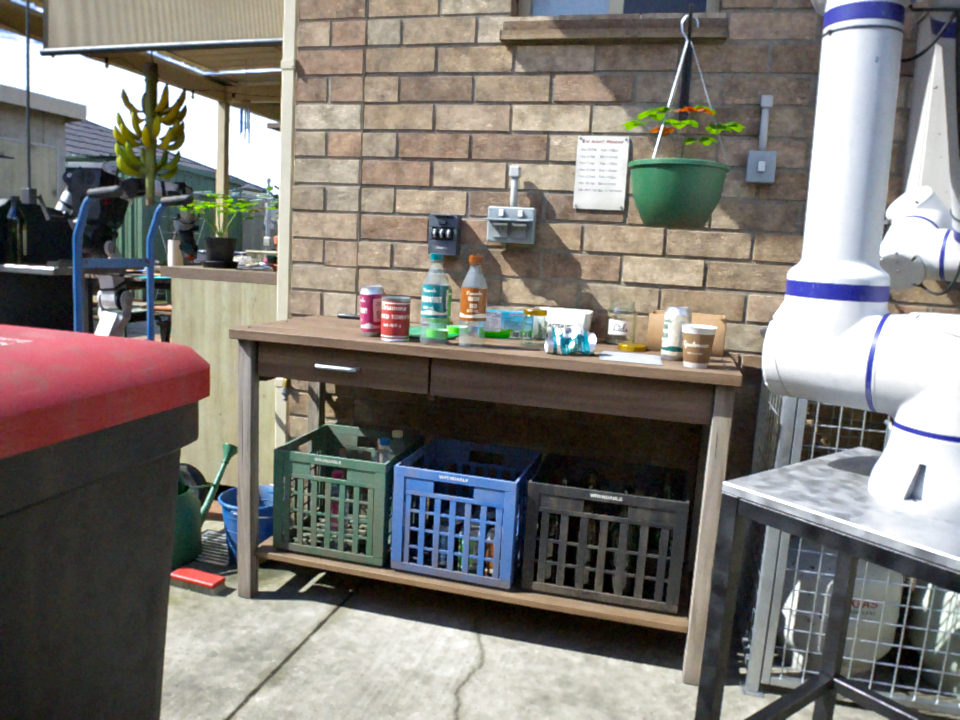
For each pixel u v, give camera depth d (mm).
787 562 1840
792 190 1986
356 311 2375
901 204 1476
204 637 1843
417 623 1984
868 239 1108
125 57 5867
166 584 811
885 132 1086
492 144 2188
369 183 2304
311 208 2364
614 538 2017
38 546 619
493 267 2235
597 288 2161
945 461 1014
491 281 2242
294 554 2045
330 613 2010
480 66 2167
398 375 1864
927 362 1026
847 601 1422
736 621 2084
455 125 2210
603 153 2103
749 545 2106
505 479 2312
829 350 1120
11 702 612
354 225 2334
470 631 1958
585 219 2145
